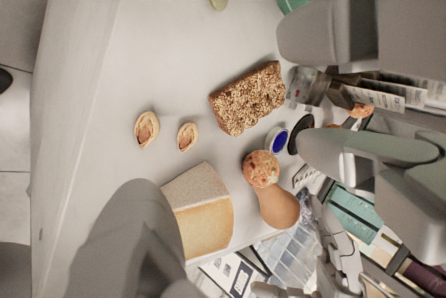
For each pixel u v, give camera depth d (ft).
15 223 2.917
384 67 0.172
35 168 1.018
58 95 0.803
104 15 0.472
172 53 0.513
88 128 0.462
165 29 0.479
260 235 1.448
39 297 0.565
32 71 2.383
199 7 0.508
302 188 1.609
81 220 0.543
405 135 3.177
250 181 0.848
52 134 0.780
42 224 0.679
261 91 0.718
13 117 2.443
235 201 1.022
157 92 0.530
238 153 0.869
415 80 0.893
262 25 0.661
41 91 1.337
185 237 0.691
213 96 0.619
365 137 0.280
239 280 4.487
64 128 0.630
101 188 0.542
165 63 0.512
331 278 0.857
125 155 0.546
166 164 0.647
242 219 1.157
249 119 0.706
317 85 0.861
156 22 0.461
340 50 0.219
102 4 0.499
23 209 2.908
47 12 1.989
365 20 0.209
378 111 1.946
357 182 0.303
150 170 0.617
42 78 1.413
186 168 0.710
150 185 0.205
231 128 0.671
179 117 0.605
